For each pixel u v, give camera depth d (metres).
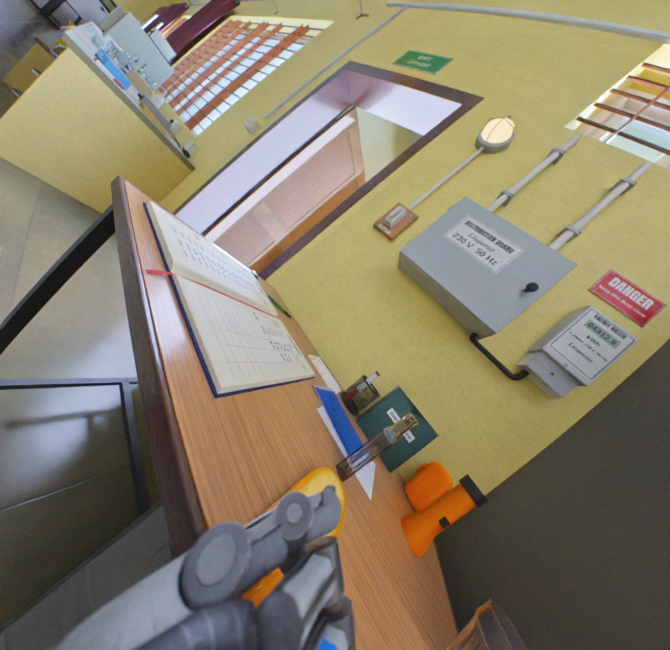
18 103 0.784
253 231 1.712
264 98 1.407
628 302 0.483
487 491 0.467
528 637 0.226
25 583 0.332
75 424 0.548
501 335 0.555
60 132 0.919
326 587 0.068
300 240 0.872
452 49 0.979
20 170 0.909
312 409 0.352
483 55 0.902
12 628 0.162
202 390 0.184
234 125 1.412
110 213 0.330
